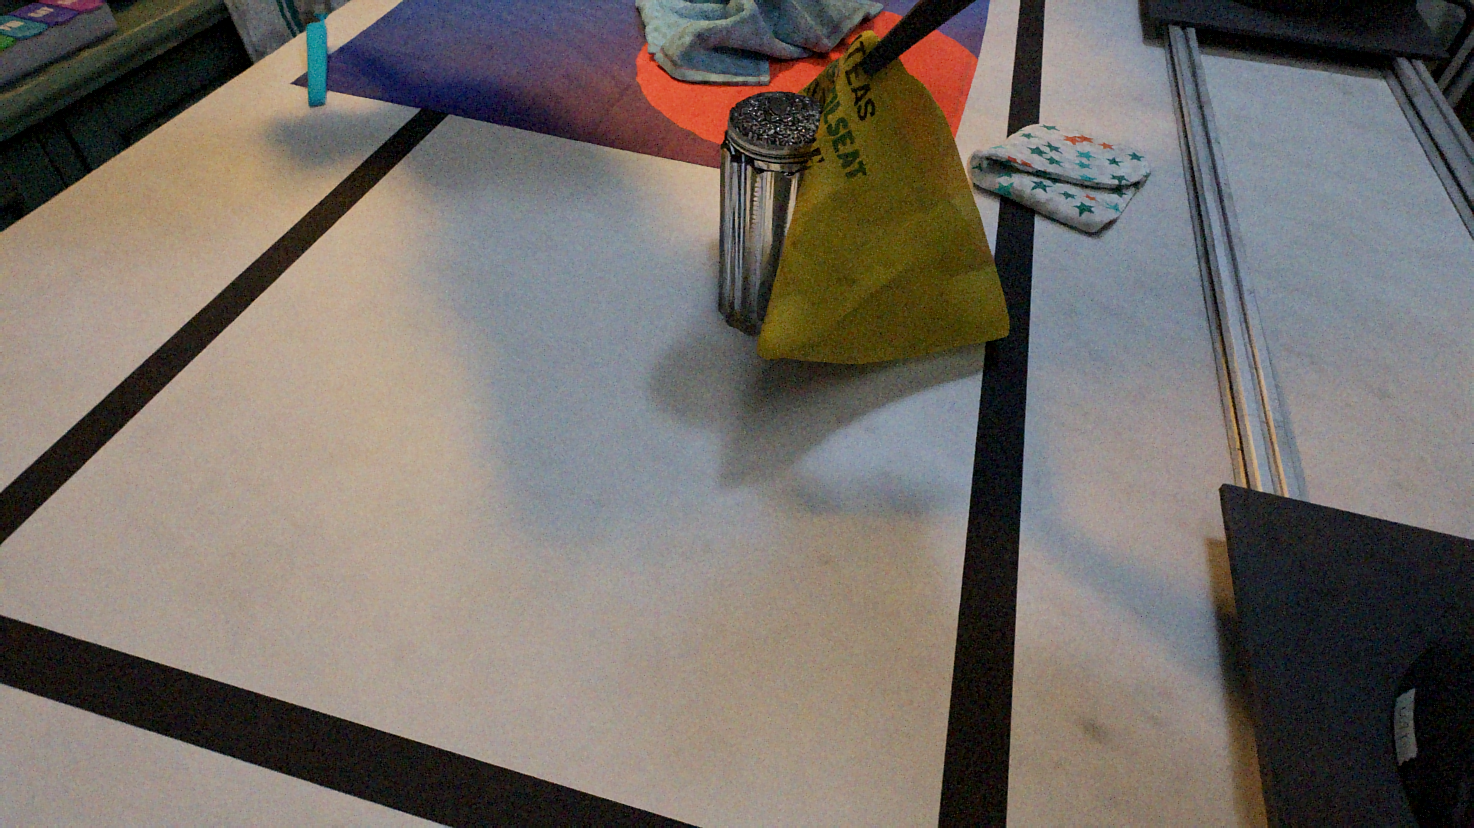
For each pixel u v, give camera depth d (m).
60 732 0.336
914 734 0.346
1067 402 0.479
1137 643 0.377
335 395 0.466
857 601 0.388
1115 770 0.339
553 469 0.435
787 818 0.323
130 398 0.460
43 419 0.448
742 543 0.407
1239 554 0.380
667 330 0.510
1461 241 0.600
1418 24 0.797
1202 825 0.325
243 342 0.492
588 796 0.325
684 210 0.598
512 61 0.746
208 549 0.396
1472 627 0.342
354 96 0.696
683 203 0.604
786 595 0.389
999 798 0.330
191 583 0.384
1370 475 0.449
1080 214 0.589
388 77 0.719
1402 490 0.442
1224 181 0.607
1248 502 0.400
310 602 0.379
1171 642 0.378
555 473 0.433
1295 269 0.571
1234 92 0.747
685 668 0.363
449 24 0.794
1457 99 1.704
